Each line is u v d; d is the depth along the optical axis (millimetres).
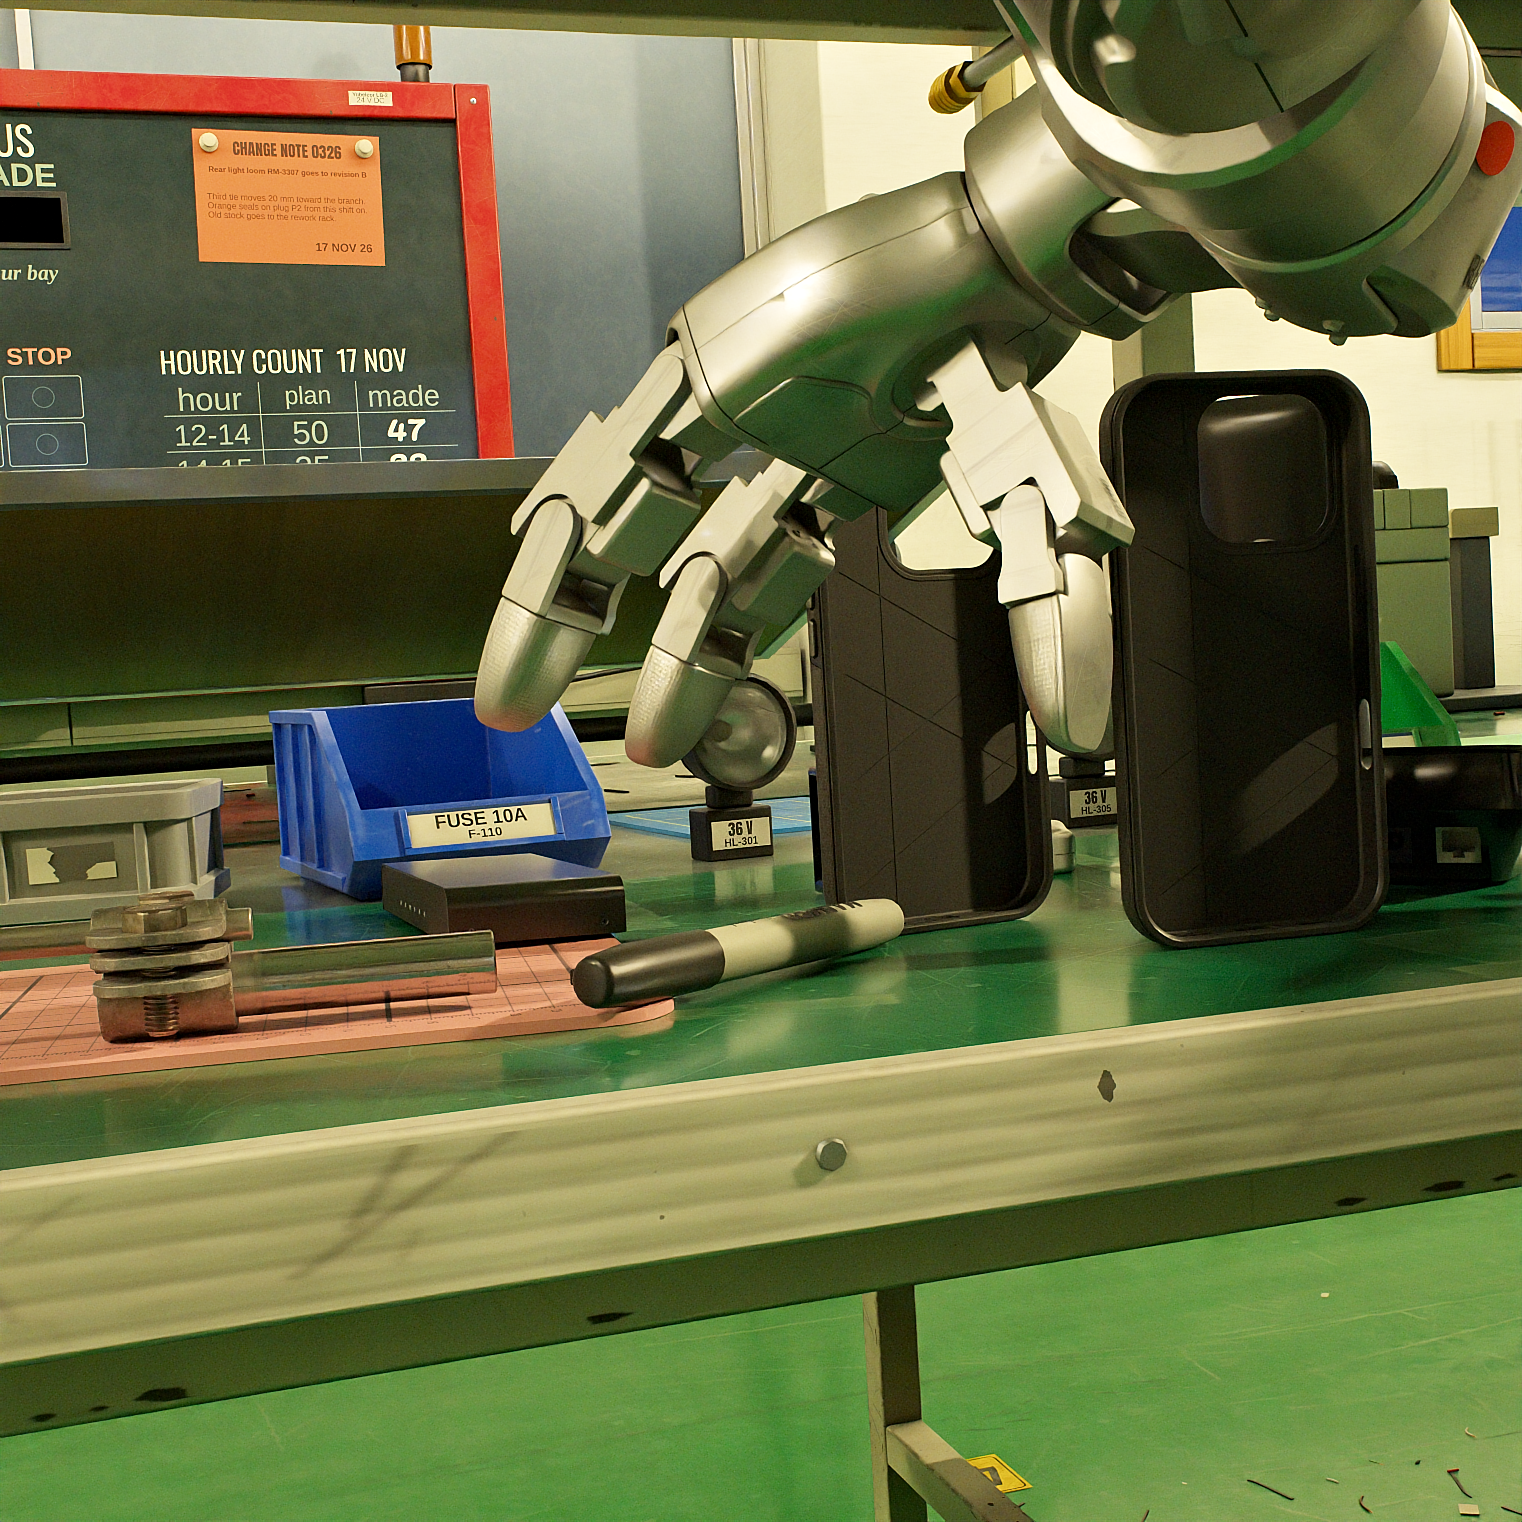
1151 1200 510
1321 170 339
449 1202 390
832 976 539
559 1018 482
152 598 1393
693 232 3668
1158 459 551
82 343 3220
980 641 627
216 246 3277
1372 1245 2856
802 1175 413
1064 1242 503
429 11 1134
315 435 3336
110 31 3351
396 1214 387
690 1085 411
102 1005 477
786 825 994
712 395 458
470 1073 439
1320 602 566
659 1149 403
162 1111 420
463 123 3377
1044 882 629
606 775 1541
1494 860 628
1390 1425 2223
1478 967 495
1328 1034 450
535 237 3580
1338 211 362
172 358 3263
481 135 3387
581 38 3592
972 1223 495
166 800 733
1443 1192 537
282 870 943
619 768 1629
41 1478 2305
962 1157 423
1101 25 283
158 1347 437
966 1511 1692
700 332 463
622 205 3626
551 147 3583
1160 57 282
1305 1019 448
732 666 542
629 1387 2473
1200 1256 2851
